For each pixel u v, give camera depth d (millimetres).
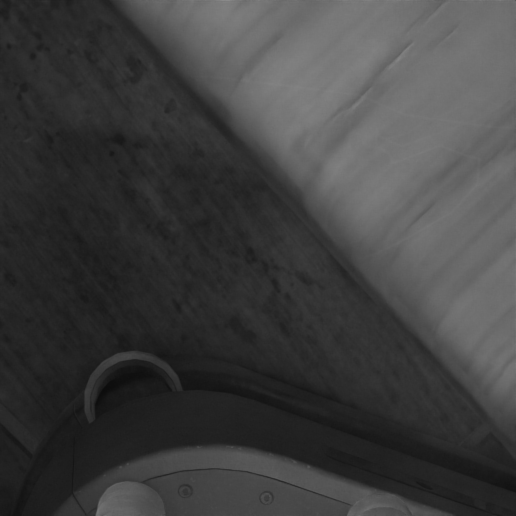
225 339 954
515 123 127
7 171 911
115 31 904
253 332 955
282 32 123
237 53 122
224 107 125
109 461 705
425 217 128
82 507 693
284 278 951
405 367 975
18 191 915
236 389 847
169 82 915
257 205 939
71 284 932
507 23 125
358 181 126
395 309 132
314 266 952
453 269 129
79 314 936
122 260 933
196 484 698
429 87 125
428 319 131
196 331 950
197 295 945
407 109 125
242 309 951
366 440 831
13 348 934
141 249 934
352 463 744
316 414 857
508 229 129
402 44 124
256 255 945
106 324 940
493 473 883
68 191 920
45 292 930
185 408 765
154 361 832
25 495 843
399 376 976
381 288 131
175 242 936
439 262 129
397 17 124
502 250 129
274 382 875
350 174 126
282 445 724
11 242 921
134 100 914
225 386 846
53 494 723
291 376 965
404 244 128
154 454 694
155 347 948
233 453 698
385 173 126
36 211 919
